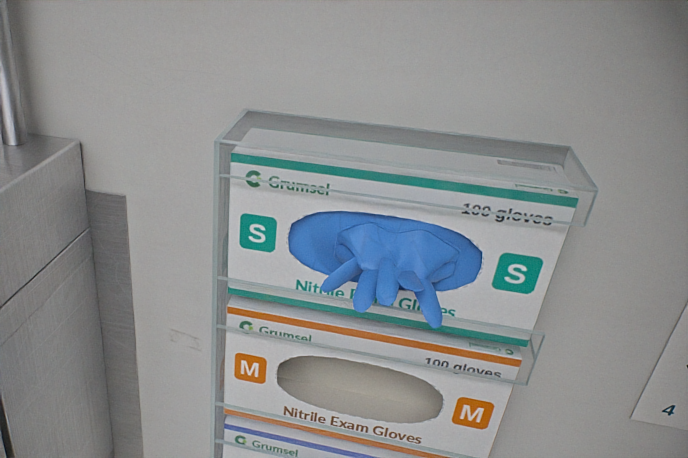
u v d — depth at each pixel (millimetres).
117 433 733
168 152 533
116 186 564
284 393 539
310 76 470
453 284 446
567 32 412
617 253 477
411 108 463
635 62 411
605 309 502
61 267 549
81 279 591
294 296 485
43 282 522
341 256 454
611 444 566
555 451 586
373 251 438
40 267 513
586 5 402
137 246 592
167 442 722
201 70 489
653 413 536
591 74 421
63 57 514
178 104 509
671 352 504
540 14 411
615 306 499
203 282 593
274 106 489
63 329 572
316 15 447
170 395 682
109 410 717
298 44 460
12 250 469
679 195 445
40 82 531
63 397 594
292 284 480
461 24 426
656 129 427
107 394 703
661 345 505
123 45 496
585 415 557
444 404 500
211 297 599
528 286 431
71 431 625
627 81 417
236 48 474
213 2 461
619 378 530
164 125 521
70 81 523
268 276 482
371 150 454
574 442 575
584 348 524
